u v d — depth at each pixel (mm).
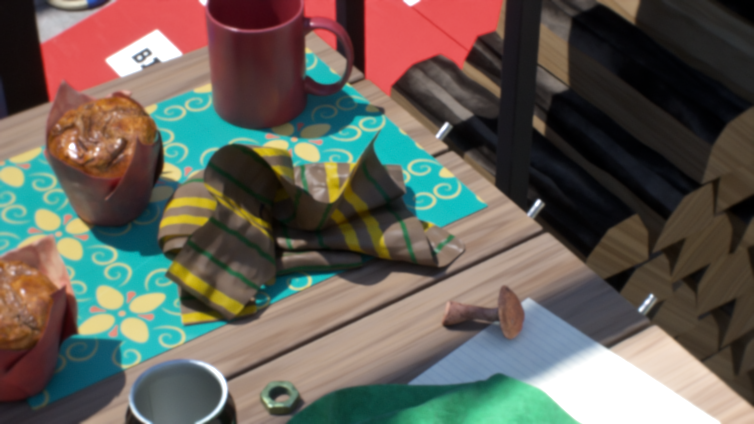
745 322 1871
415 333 1134
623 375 1101
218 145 1301
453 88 1764
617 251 1612
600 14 1742
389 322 1142
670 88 1646
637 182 1662
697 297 1785
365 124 1323
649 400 1083
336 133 1314
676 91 1641
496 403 1069
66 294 1066
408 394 1081
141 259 1193
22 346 1033
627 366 1108
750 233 1756
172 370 953
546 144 1686
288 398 1085
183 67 1389
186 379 966
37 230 1219
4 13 1607
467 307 1128
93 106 1208
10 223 1226
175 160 1286
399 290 1168
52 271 1092
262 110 1305
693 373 1103
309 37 1425
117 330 1135
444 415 1049
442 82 1771
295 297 1163
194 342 1127
